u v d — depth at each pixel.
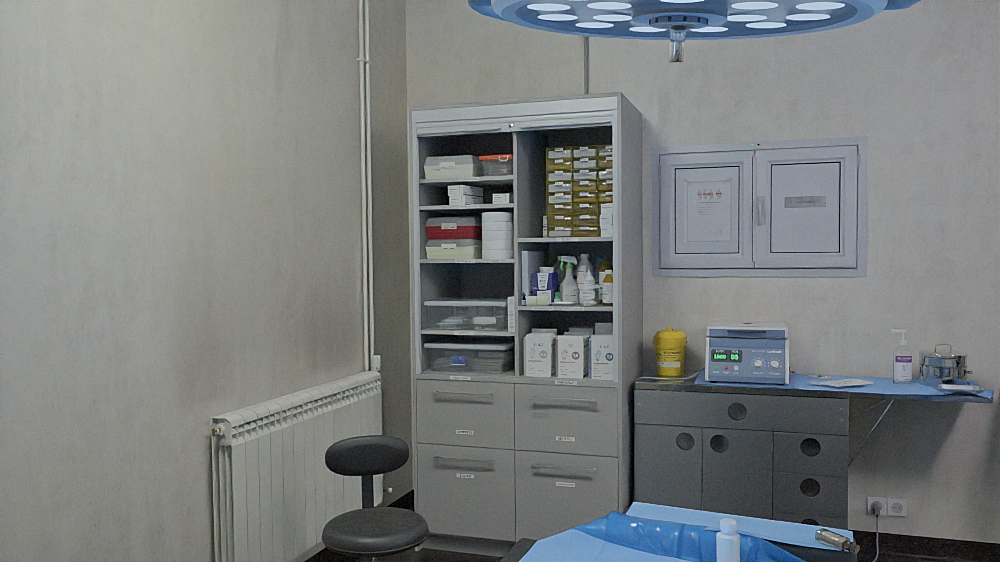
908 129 3.827
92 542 2.505
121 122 2.609
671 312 4.218
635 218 4.014
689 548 1.925
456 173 3.972
